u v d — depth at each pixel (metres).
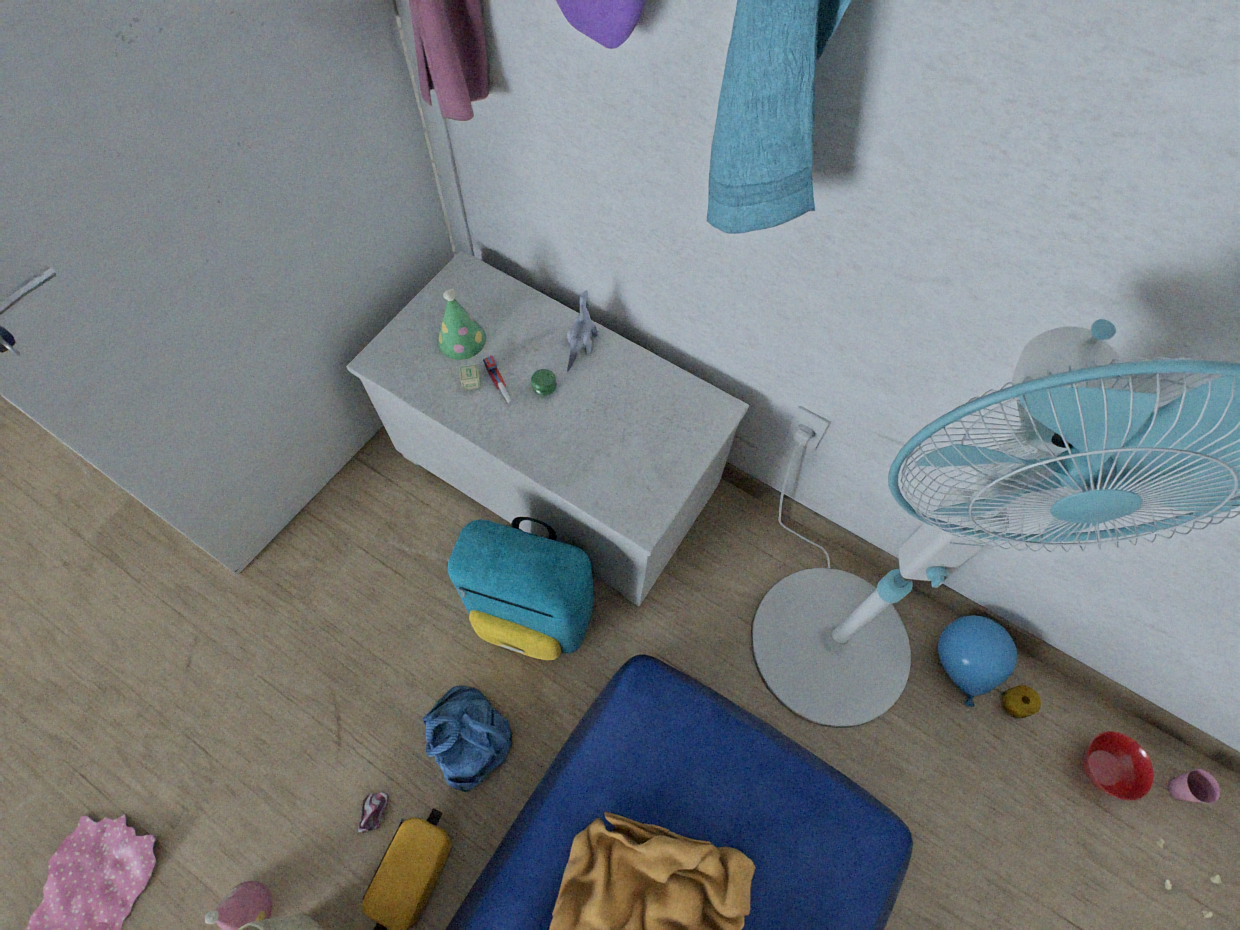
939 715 1.816
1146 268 0.992
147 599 1.915
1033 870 1.666
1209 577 1.351
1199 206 0.899
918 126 1.021
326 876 1.639
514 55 1.340
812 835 1.530
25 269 1.103
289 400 1.751
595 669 1.853
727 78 0.976
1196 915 1.630
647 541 1.521
